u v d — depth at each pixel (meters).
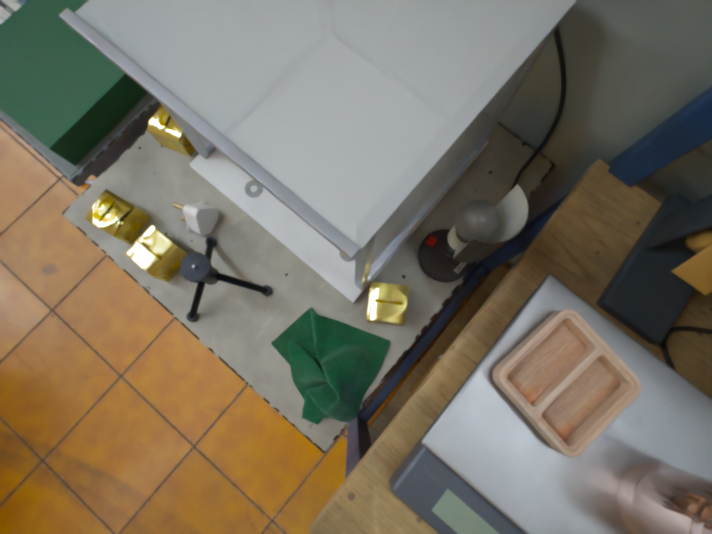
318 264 0.743
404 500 0.502
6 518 1.349
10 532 1.341
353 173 0.412
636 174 0.609
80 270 1.512
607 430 0.499
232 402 1.430
